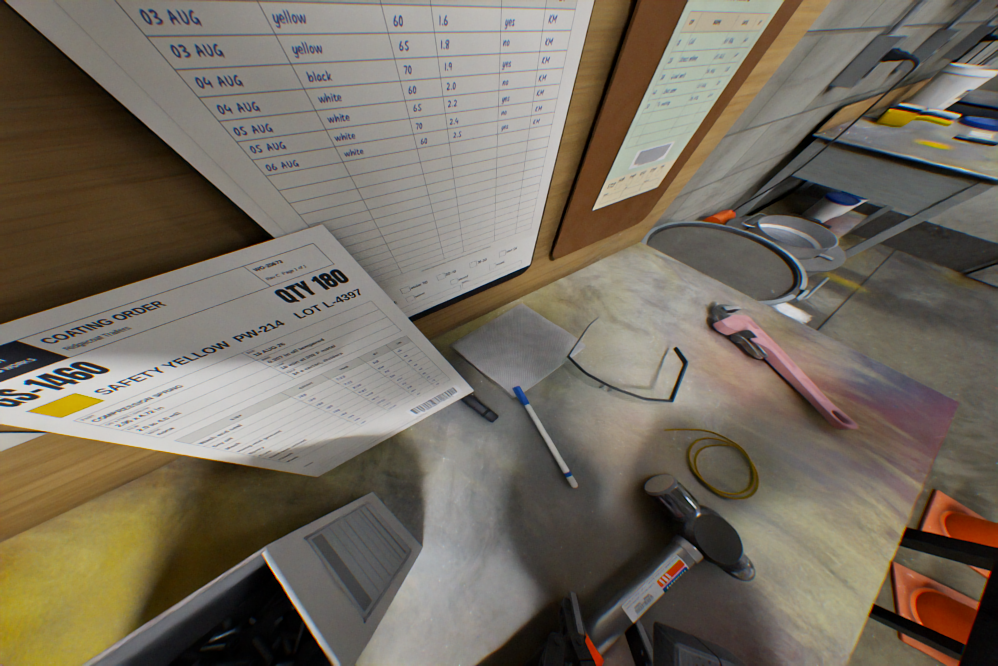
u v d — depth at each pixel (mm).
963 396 1302
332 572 163
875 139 1051
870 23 618
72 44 74
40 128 88
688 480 303
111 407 155
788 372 374
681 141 296
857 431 344
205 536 258
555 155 208
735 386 376
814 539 274
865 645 791
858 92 1007
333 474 294
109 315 131
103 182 104
